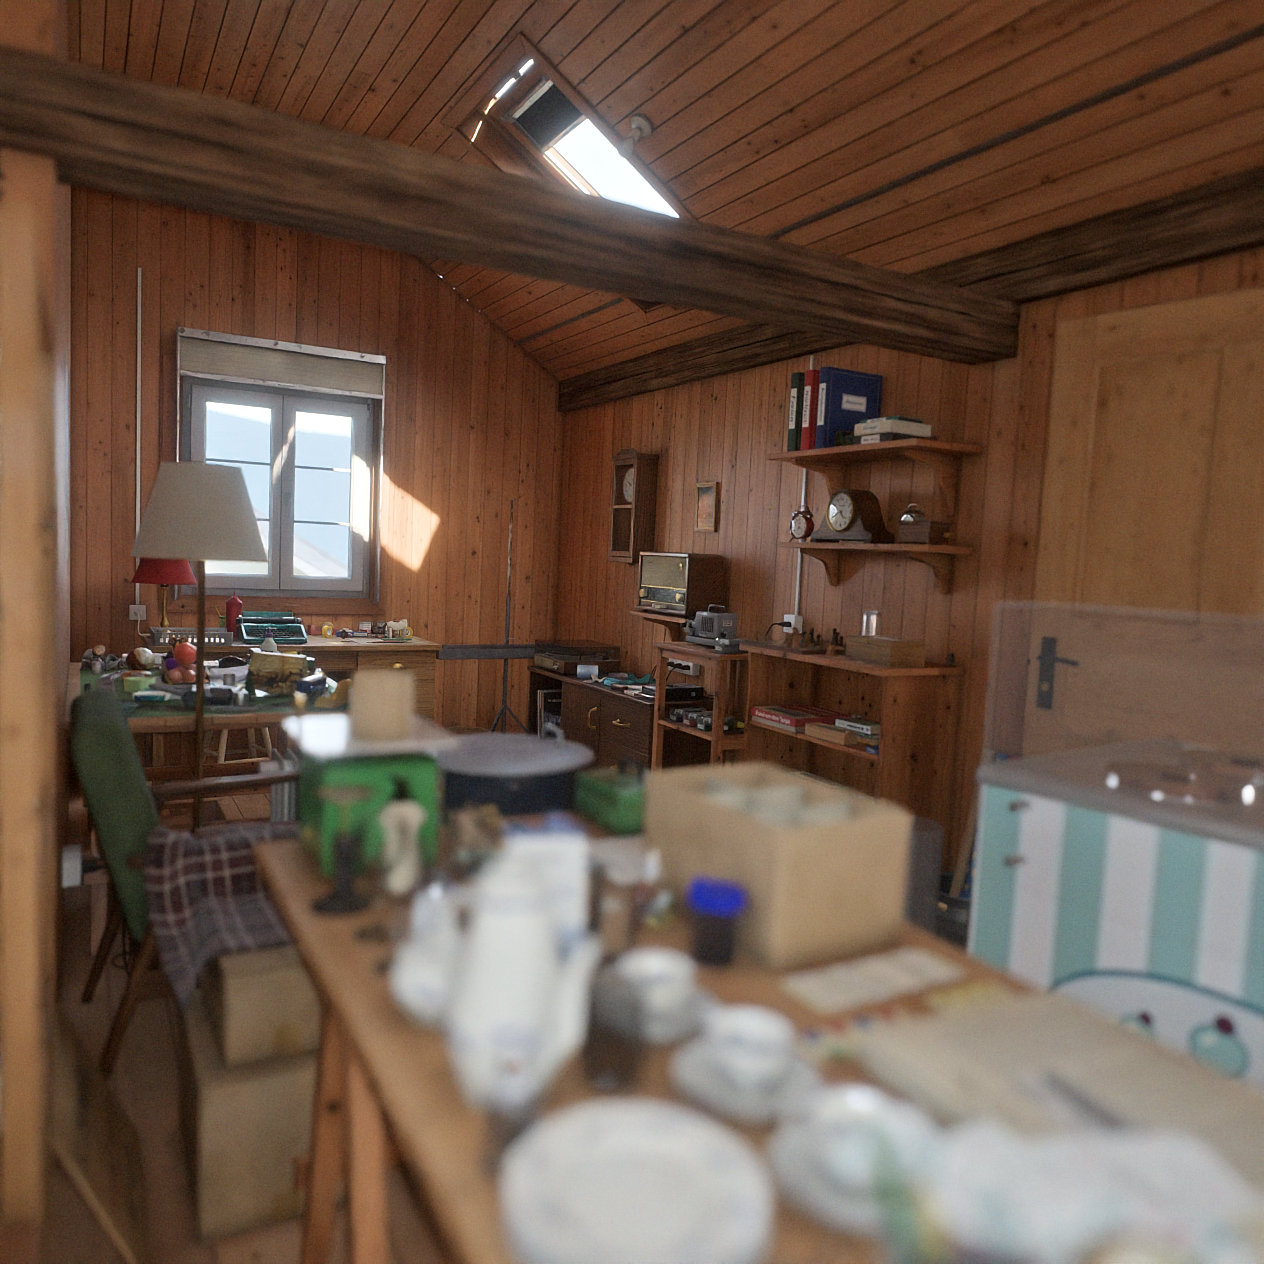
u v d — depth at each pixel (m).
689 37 3.085
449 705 5.927
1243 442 2.421
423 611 5.791
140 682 3.333
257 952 1.879
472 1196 0.784
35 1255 1.113
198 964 1.877
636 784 1.855
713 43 3.055
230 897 2.126
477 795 1.971
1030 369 3.120
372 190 2.110
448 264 5.455
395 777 1.462
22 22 1.816
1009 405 3.190
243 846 2.179
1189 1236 0.725
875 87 2.878
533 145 4.285
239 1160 1.776
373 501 5.566
